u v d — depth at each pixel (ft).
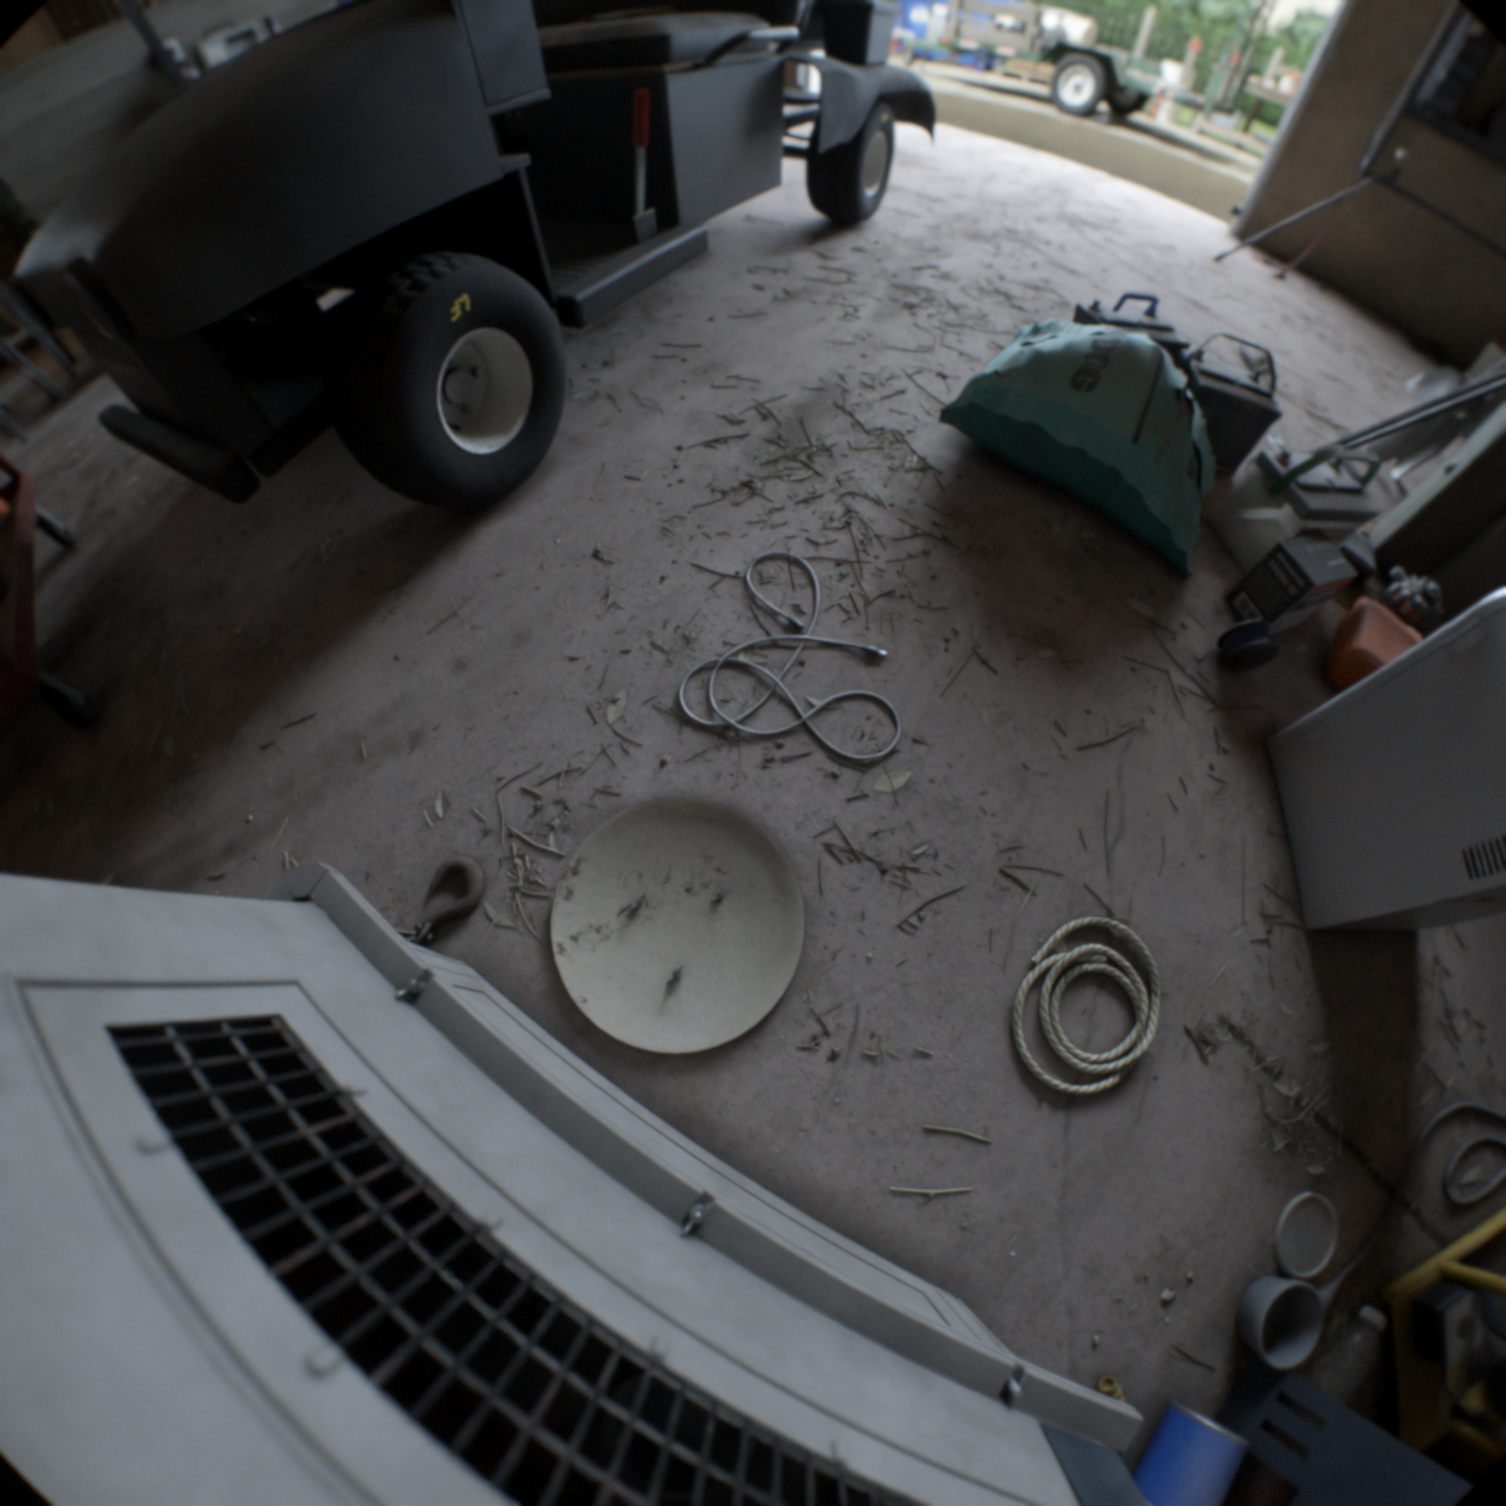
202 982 0.751
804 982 2.175
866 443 3.571
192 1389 0.261
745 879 2.350
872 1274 1.467
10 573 2.580
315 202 1.493
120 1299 0.281
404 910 2.289
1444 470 2.548
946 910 2.287
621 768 2.577
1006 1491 0.578
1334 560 2.488
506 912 2.290
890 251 5.240
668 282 4.826
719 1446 1.377
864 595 2.995
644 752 2.611
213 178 1.200
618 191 3.393
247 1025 1.313
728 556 3.123
